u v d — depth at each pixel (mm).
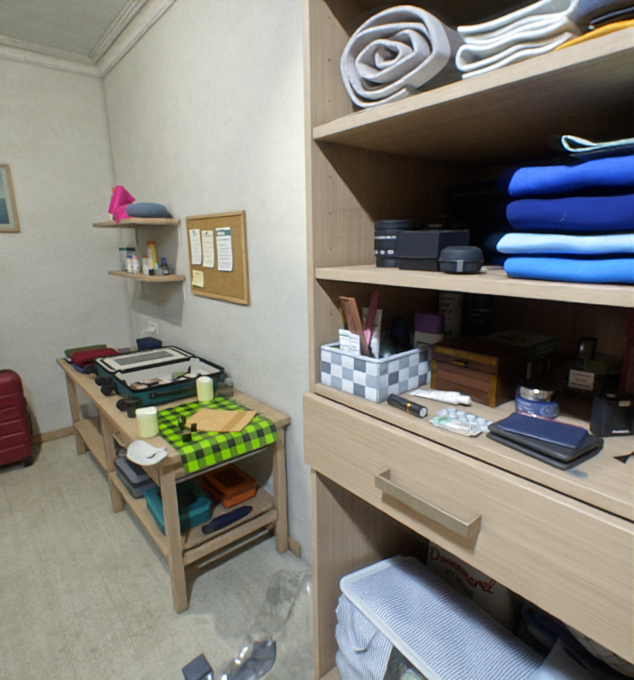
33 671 1536
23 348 3125
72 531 2279
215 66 1973
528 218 513
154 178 2723
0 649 1621
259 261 1947
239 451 1749
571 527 487
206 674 1514
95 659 1578
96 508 2474
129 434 1780
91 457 3062
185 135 2307
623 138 766
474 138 753
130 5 2337
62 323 3261
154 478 1700
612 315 913
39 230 3071
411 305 1008
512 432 579
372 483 733
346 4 747
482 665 802
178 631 1687
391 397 723
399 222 764
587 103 563
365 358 742
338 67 758
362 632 884
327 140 756
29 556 2100
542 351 855
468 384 746
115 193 2622
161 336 3077
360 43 679
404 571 1026
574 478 504
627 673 743
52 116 3010
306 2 701
